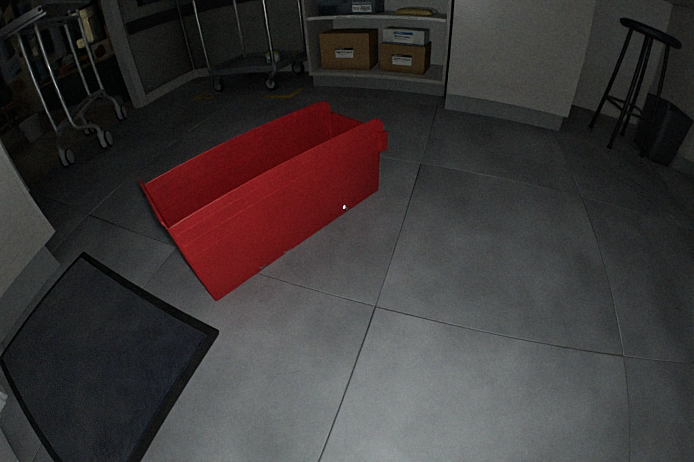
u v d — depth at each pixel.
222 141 1.267
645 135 1.100
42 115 3.046
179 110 1.690
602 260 0.685
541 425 0.428
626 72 1.231
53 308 0.630
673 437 0.323
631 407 0.404
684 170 1.015
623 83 1.298
